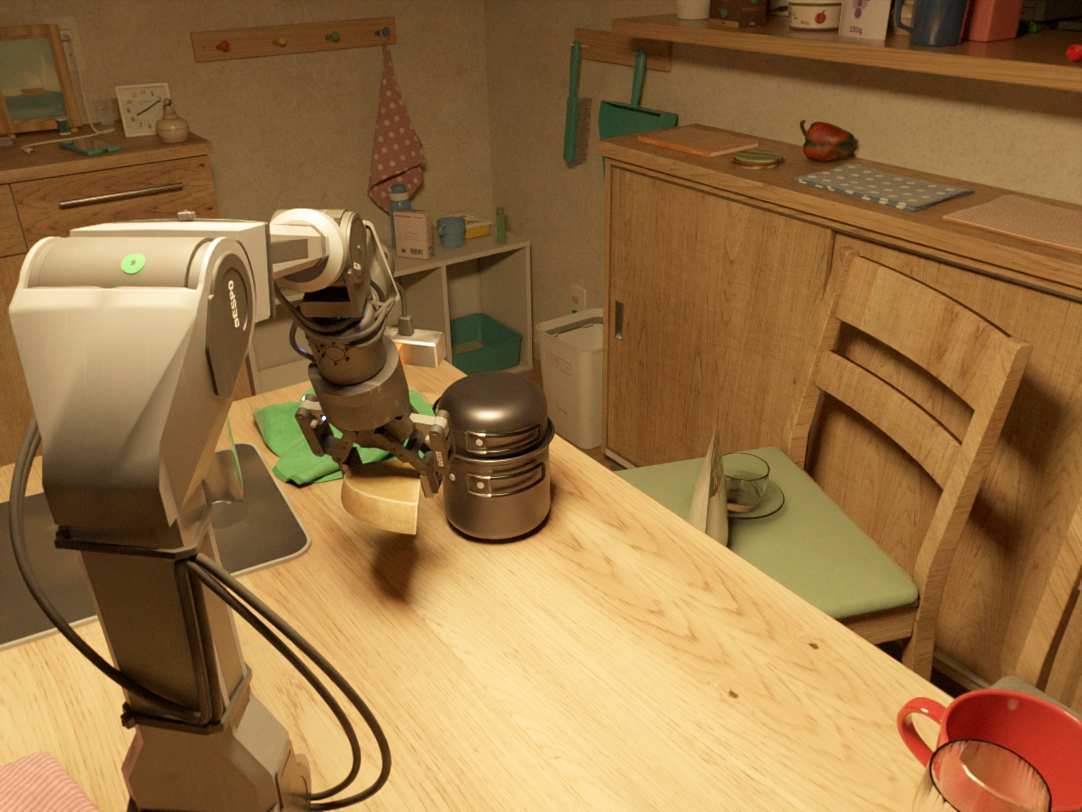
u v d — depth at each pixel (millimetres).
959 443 1284
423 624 855
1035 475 1444
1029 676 1149
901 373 1595
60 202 1890
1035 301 1366
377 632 846
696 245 1896
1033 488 1453
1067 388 1364
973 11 1485
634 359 2176
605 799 681
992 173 1627
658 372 2115
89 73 2231
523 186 2844
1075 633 1464
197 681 425
